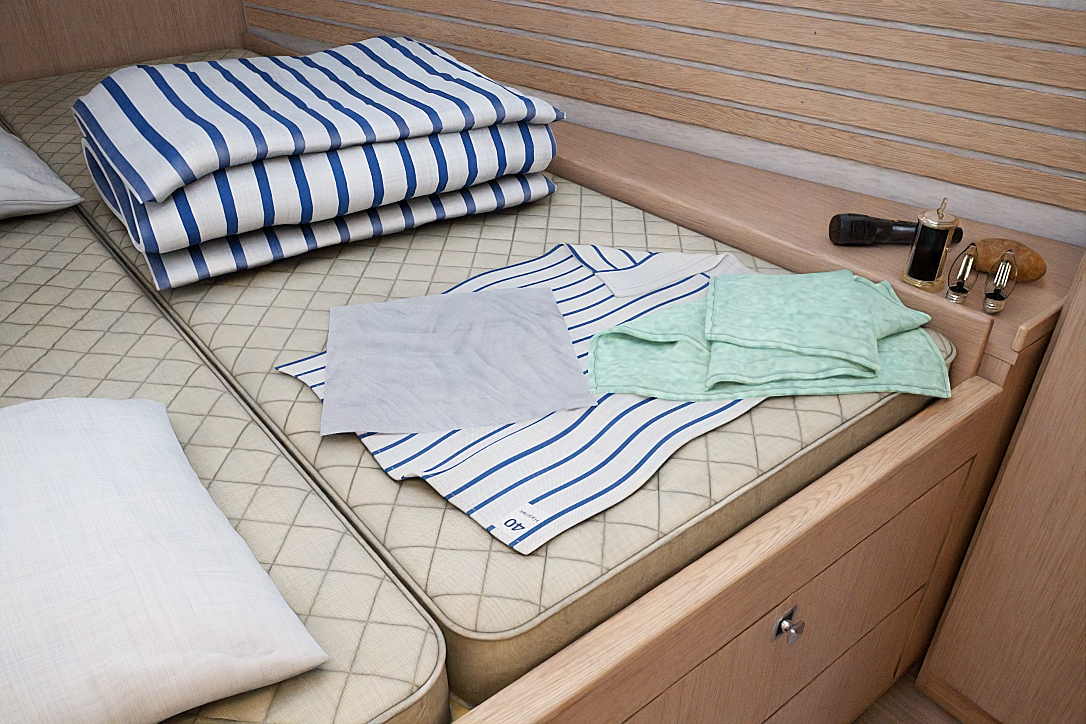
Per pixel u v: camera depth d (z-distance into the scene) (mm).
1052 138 1268
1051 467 1146
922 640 1427
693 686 893
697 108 1588
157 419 812
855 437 980
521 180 1354
